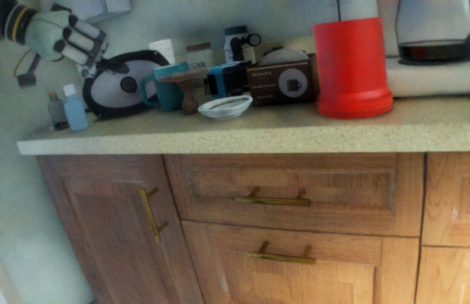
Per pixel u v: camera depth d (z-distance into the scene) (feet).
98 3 3.550
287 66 1.882
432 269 1.610
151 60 2.619
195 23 3.717
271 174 1.829
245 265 2.145
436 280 1.622
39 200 4.150
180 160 2.019
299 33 3.303
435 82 1.541
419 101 1.576
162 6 3.799
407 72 1.586
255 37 3.504
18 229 3.844
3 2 1.397
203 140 1.732
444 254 1.553
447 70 1.499
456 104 1.432
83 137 2.128
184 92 2.129
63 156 2.517
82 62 1.541
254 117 1.797
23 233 3.904
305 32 3.275
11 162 3.795
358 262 1.780
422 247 1.592
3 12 1.398
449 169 1.403
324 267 1.912
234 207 1.984
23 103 3.947
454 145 1.241
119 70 1.727
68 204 2.751
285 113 1.768
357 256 1.769
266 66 1.926
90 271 3.033
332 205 1.742
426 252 1.591
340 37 1.385
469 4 1.315
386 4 1.914
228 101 2.052
